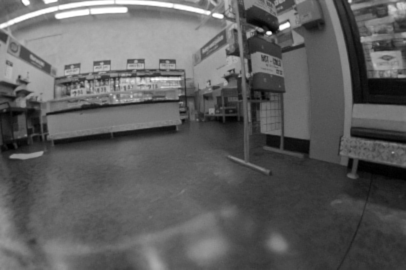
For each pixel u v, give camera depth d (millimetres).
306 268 213
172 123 2897
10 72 1091
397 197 276
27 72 1710
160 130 2943
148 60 5468
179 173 871
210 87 4548
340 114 727
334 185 540
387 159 382
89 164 970
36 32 2448
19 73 1433
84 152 1342
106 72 3880
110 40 4507
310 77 875
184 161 1090
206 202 567
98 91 2894
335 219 341
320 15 622
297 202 491
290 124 1128
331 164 771
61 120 1841
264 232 373
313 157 924
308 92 949
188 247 334
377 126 477
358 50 539
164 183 739
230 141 1698
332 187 529
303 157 974
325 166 762
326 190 521
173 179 789
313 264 217
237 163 997
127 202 537
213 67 5002
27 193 365
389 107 436
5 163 589
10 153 967
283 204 498
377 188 394
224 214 484
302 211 432
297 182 646
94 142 1964
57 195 460
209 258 295
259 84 846
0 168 448
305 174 713
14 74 1249
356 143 532
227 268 261
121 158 1167
